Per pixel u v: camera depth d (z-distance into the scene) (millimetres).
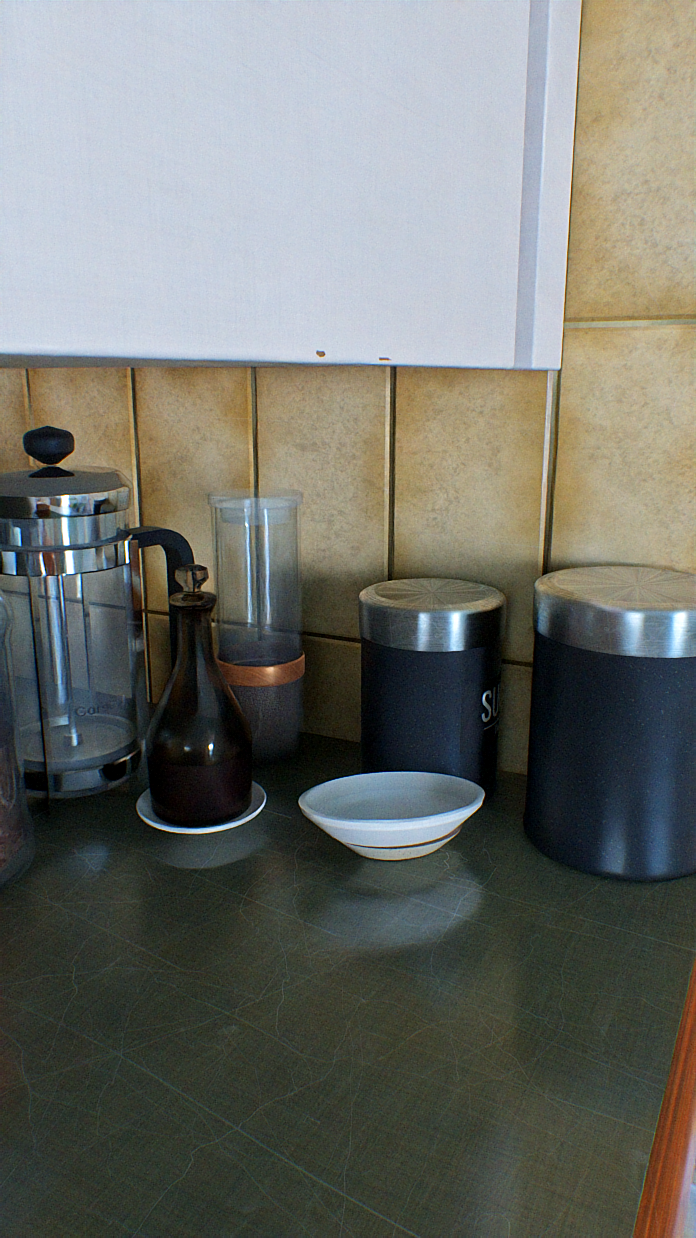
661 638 415
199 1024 350
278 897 436
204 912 424
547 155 438
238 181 219
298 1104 312
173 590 573
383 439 566
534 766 476
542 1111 309
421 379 546
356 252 276
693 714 429
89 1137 298
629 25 456
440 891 441
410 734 505
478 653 496
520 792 546
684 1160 291
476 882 449
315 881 450
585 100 472
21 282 164
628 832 442
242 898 435
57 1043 340
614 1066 329
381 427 565
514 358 460
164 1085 320
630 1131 300
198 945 399
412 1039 342
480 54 347
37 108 163
